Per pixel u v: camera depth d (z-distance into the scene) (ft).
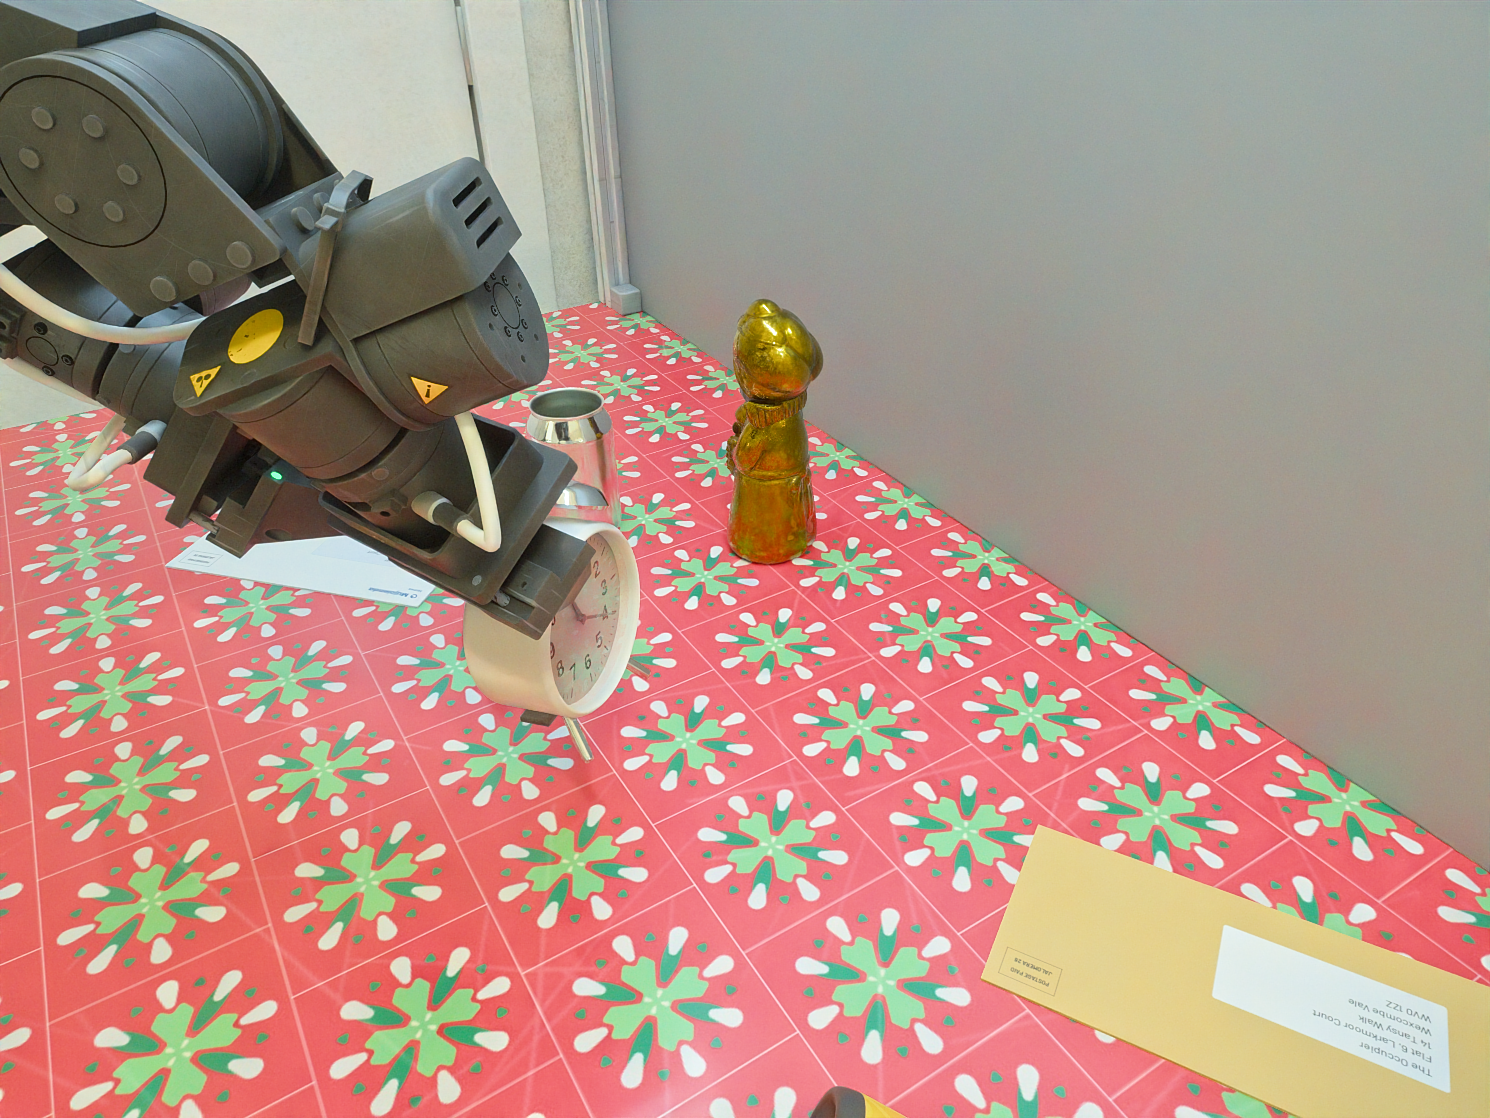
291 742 2.166
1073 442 2.371
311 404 1.186
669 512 2.883
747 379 2.414
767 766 2.086
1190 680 2.281
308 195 1.149
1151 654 2.354
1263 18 1.734
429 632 2.459
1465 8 1.499
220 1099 1.560
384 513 1.328
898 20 2.438
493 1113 1.532
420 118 4.073
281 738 2.176
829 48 2.676
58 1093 1.576
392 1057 1.605
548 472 1.409
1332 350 1.801
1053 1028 1.626
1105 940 1.744
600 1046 1.611
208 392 1.186
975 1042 1.608
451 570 1.361
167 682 2.328
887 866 1.880
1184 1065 1.571
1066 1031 1.621
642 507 2.906
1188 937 1.748
